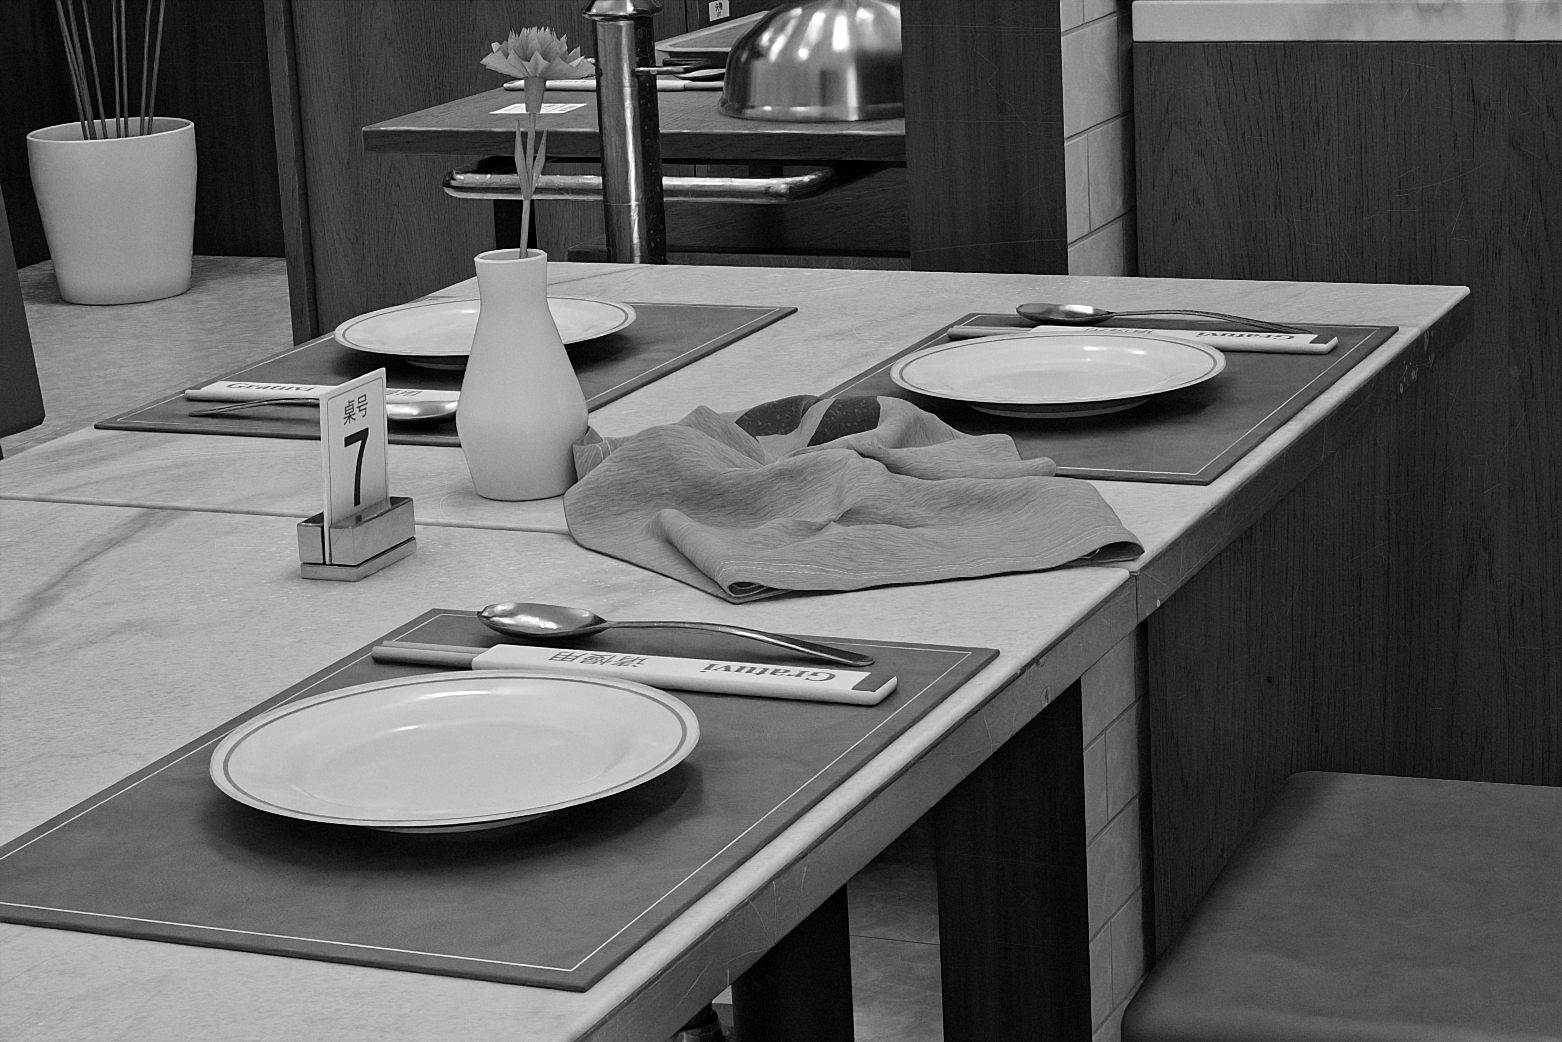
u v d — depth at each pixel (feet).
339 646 5.163
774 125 9.883
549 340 5.952
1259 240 8.327
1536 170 8.018
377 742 4.571
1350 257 8.247
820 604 5.249
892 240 10.821
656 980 3.860
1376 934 6.334
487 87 15.439
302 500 6.069
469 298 7.485
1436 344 7.120
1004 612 5.155
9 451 17.980
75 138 22.490
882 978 10.350
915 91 8.164
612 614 5.255
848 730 4.608
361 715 4.619
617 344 7.215
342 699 4.666
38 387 8.391
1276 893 6.563
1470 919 6.381
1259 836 6.878
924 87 8.152
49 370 20.009
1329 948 6.280
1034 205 8.115
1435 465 8.290
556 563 5.564
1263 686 8.608
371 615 5.320
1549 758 8.357
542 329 5.945
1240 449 6.030
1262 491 5.990
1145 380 6.481
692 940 3.955
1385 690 8.482
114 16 21.636
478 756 4.491
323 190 15.913
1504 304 8.126
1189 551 5.616
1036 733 8.452
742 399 6.683
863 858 4.400
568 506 5.706
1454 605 8.358
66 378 19.757
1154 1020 6.063
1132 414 6.337
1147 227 8.433
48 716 4.894
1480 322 8.160
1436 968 6.162
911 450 5.757
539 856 4.192
